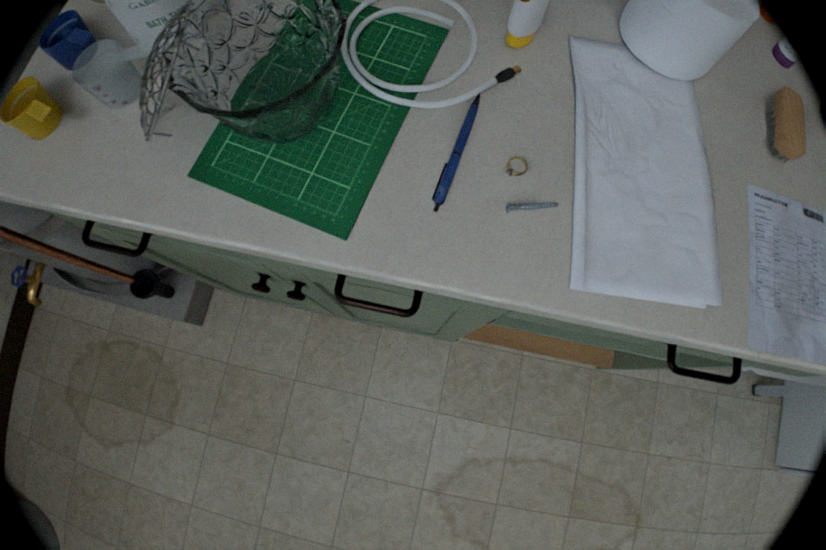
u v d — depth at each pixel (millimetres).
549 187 379
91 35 369
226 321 1254
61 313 1260
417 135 391
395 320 982
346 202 373
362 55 410
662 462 1151
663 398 1194
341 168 381
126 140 394
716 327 348
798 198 378
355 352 1231
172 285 1157
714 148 390
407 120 395
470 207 375
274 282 710
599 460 1157
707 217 370
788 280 358
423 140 390
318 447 1170
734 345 344
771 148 391
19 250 791
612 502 1128
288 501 1136
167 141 393
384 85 395
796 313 350
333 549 1105
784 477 1124
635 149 386
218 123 393
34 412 1184
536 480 1146
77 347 1234
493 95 402
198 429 1180
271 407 1196
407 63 408
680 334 347
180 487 1141
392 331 1245
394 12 421
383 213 374
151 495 1134
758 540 1079
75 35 370
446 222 371
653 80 406
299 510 1130
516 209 367
